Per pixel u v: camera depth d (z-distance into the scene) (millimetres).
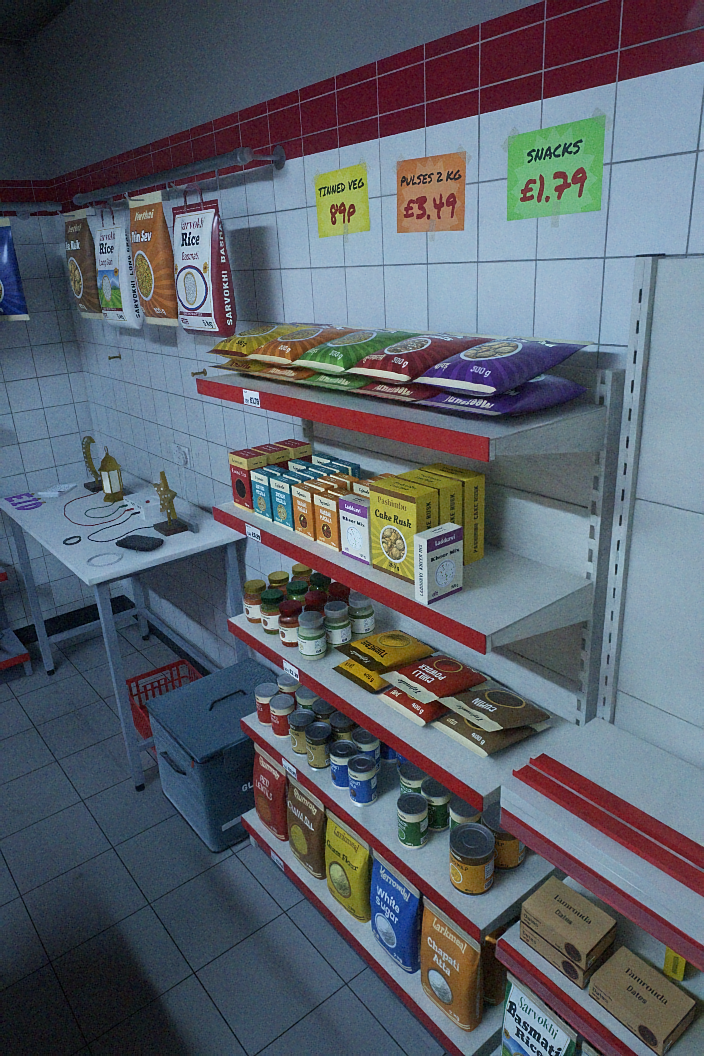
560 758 1392
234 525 1899
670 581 1310
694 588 1277
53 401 3565
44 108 3107
